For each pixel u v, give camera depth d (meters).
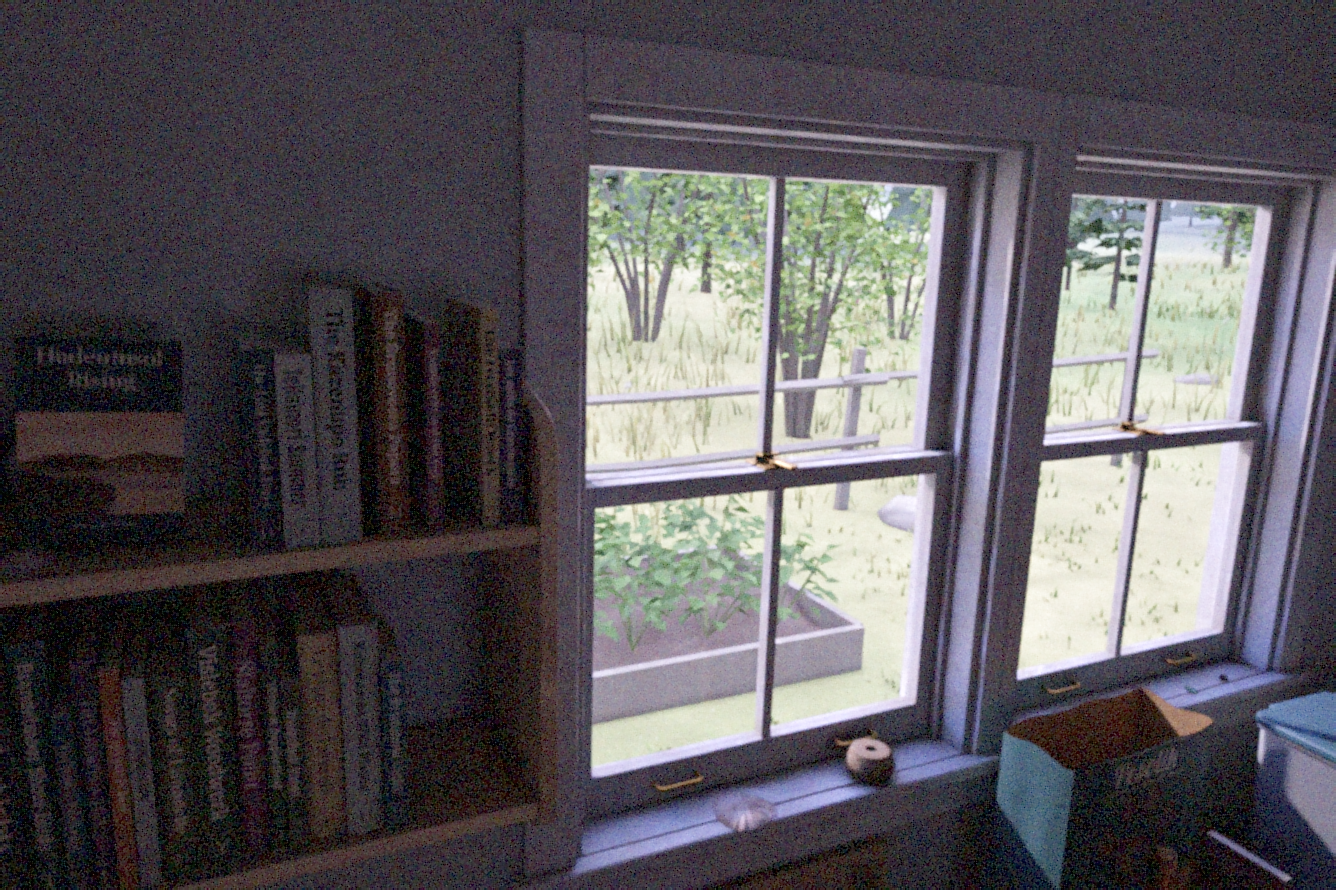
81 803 0.821
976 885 1.665
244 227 0.963
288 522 0.850
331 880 1.145
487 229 1.069
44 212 0.889
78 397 0.821
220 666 0.850
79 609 0.969
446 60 1.014
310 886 1.135
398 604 1.112
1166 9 1.444
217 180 0.945
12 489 0.847
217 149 0.939
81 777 0.832
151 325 0.945
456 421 1.011
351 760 0.924
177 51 0.908
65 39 0.869
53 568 0.790
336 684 0.912
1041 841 1.431
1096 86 1.414
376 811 0.945
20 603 0.760
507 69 1.043
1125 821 1.452
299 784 0.907
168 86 0.911
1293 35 1.577
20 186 0.877
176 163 0.927
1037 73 1.362
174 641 0.905
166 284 0.944
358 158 0.996
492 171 1.059
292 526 0.852
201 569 0.813
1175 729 1.581
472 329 0.927
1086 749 1.600
